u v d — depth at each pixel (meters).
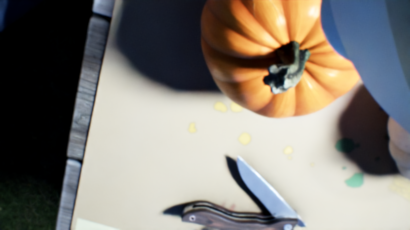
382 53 0.051
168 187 0.451
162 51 0.381
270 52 0.281
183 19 0.366
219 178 0.441
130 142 0.428
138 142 0.427
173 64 0.386
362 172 0.427
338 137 0.410
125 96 0.404
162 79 0.393
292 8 0.266
